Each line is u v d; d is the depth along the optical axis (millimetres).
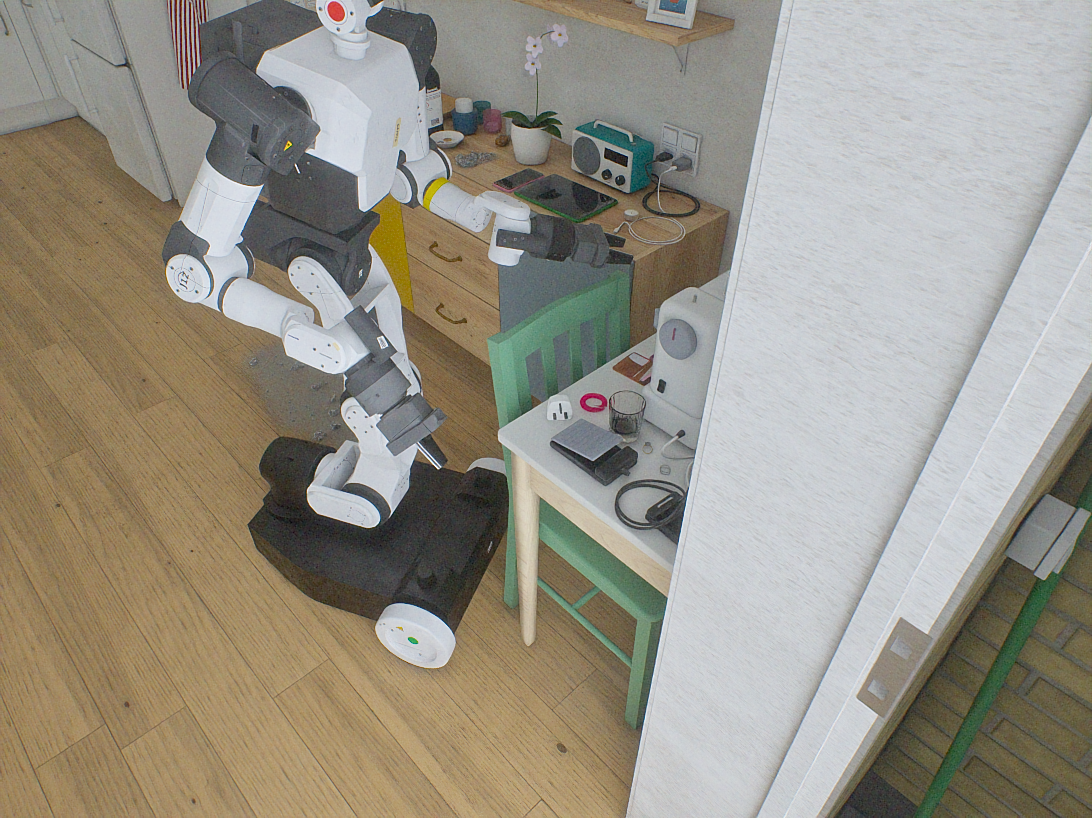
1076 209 489
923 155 555
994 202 534
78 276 3308
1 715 1814
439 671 1910
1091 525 999
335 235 1427
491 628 2005
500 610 2047
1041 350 556
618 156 2096
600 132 2152
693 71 1973
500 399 1570
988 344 571
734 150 1991
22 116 4523
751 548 901
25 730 1787
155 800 1671
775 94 618
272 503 2077
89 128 4577
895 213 590
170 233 1188
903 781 1515
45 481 2389
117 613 2029
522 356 1565
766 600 925
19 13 4231
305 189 1313
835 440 734
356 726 1800
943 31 509
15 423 2591
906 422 667
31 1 4105
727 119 1964
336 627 2002
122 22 3253
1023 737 1243
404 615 1802
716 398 829
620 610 2049
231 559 2167
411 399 1241
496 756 1750
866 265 627
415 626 1789
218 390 2732
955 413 616
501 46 2451
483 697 1859
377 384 1217
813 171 624
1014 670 1195
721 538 934
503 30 2412
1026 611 1047
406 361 1715
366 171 1283
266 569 2141
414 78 1321
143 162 3684
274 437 2549
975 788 1377
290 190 1330
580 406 1554
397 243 2691
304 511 2056
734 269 731
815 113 600
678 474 1410
